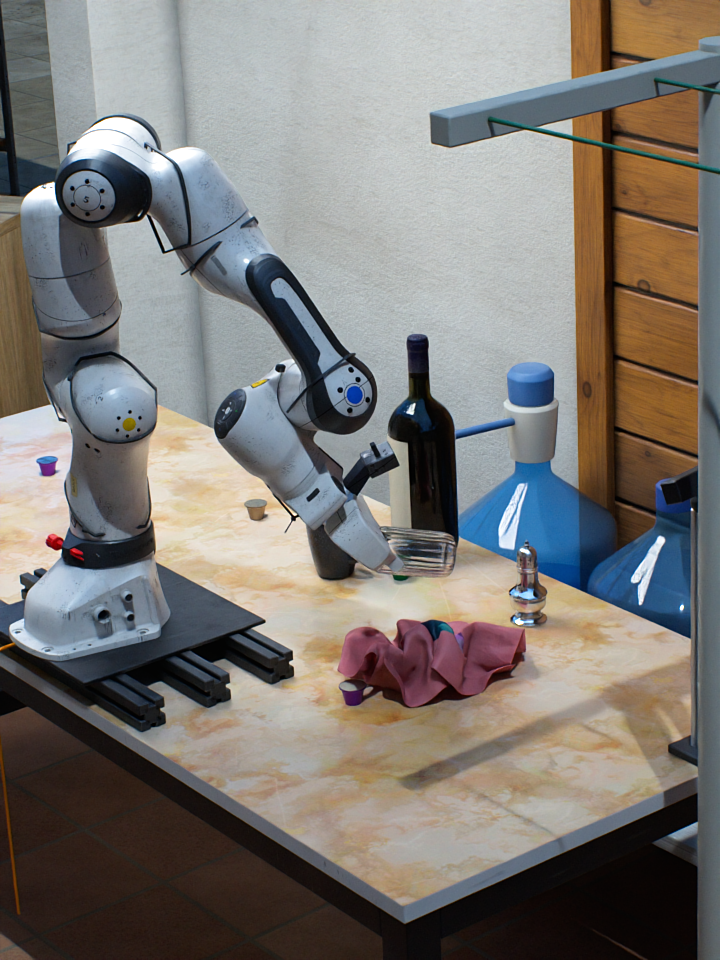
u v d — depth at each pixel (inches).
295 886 168.34
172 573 143.61
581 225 159.73
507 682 132.58
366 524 129.50
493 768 123.72
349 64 175.13
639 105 153.85
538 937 161.02
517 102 94.75
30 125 381.28
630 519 164.81
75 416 130.46
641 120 154.06
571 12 155.23
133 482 133.53
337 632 139.40
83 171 123.76
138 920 165.21
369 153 176.04
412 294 176.46
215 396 200.23
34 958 161.45
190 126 192.78
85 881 170.23
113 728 130.36
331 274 183.44
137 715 129.46
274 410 129.44
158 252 194.78
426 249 173.86
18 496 160.93
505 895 116.51
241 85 186.02
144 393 129.77
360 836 118.05
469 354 173.20
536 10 158.57
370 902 115.01
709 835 114.12
